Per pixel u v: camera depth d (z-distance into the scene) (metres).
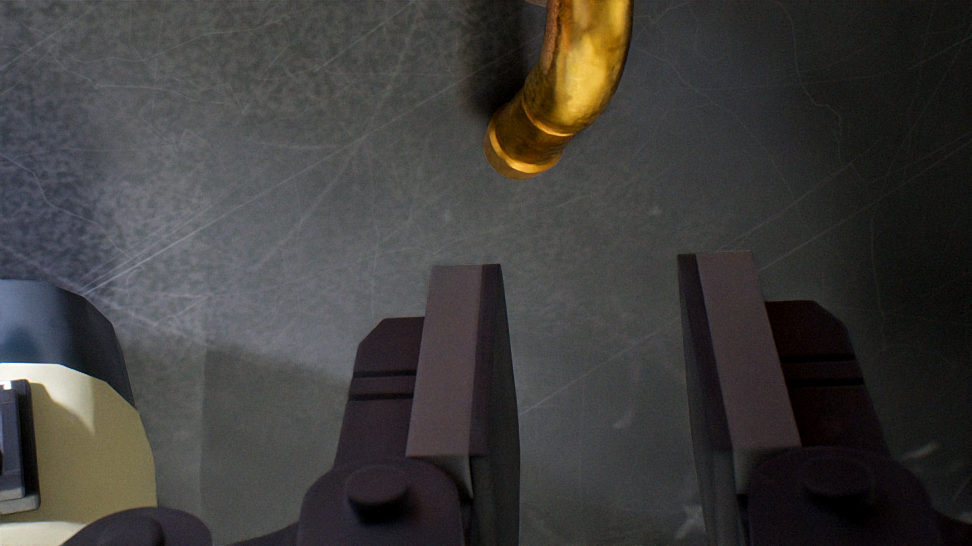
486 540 0.136
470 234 0.313
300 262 0.310
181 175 0.296
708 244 0.324
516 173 0.292
